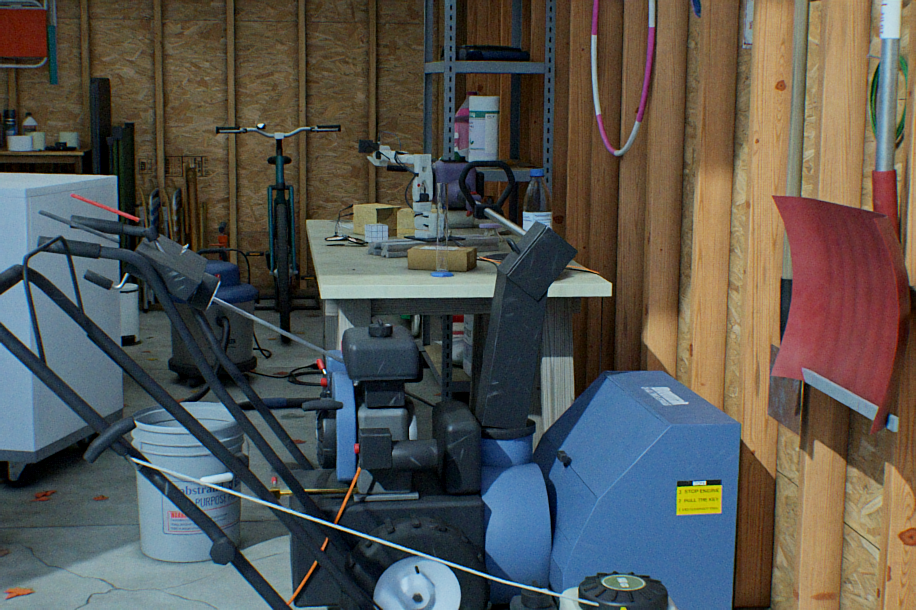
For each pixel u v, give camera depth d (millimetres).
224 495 3791
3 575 3663
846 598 2941
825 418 2909
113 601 3489
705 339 3703
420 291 3701
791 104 2815
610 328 4930
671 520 3129
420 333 7249
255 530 4051
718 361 3716
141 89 8269
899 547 2529
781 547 3319
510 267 3328
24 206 4243
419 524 3048
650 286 4129
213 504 3771
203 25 8258
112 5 8178
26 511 4202
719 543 3152
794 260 2680
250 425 3085
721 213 3656
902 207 2457
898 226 2450
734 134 3631
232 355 5905
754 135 3218
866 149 2822
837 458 2925
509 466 3375
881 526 2554
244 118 8368
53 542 3927
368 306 3932
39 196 4318
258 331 7257
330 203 8506
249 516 4180
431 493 3273
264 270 8518
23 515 4163
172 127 8324
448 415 3300
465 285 3714
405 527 3053
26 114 8060
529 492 3290
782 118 3220
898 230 2450
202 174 8386
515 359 3356
